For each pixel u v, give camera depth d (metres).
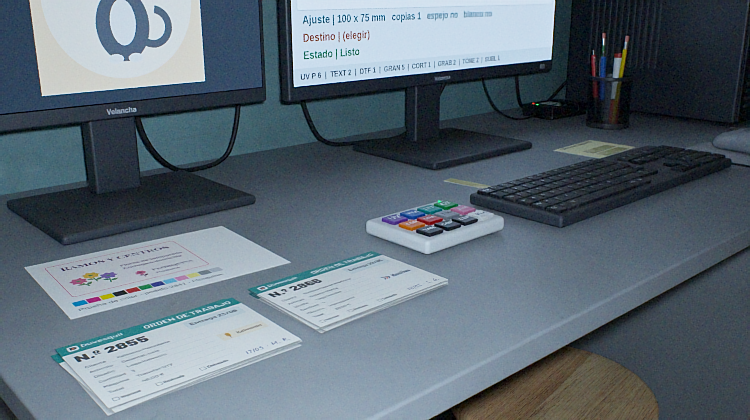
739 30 1.368
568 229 0.825
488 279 0.683
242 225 0.840
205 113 1.149
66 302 0.632
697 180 1.034
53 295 0.647
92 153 0.901
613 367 1.114
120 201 0.892
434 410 0.505
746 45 1.368
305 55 1.008
